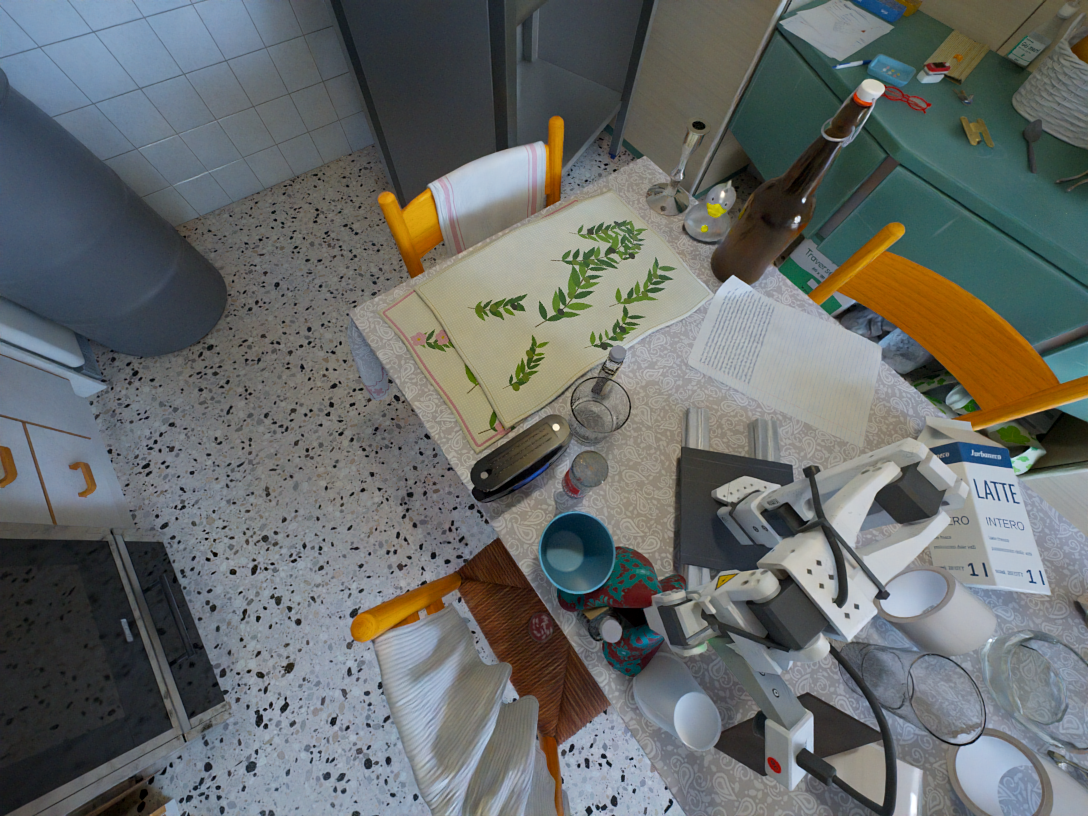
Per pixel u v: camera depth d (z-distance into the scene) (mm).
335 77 1585
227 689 1074
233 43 1338
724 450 572
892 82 1046
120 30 1176
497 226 802
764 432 552
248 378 1412
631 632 413
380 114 1196
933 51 1117
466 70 920
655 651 449
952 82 1066
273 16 1345
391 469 1311
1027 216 888
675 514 536
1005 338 612
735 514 432
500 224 801
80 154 1009
